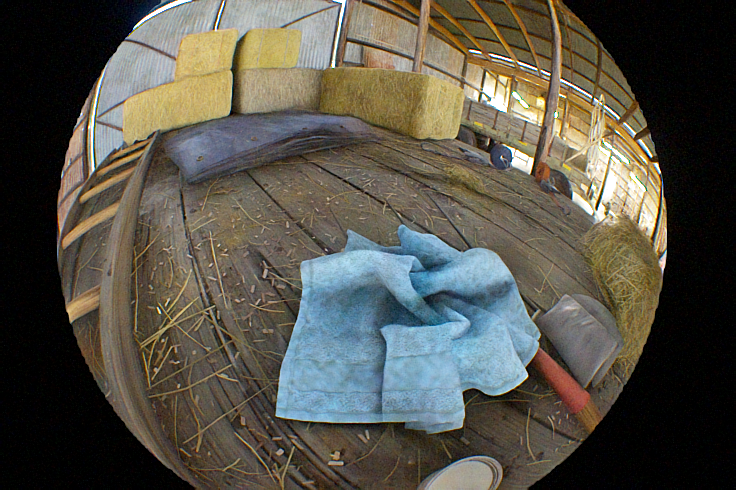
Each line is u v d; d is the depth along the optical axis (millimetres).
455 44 4739
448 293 279
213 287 259
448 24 3889
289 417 148
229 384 165
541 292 325
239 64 1267
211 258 299
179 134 710
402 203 516
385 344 217
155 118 942
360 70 1223
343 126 836
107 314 105
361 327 230
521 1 1328
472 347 174
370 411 166
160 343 168
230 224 372
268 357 203
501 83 8013
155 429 66
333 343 211
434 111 1074
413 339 187
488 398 178
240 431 127
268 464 105
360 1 2757
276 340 221
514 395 174
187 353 174
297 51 1416
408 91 1065
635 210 5171
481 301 264
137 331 163
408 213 483
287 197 476
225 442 110
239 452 106
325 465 118
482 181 763
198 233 338
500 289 268
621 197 5986
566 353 184
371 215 459
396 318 256
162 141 870
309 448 131
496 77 7298
